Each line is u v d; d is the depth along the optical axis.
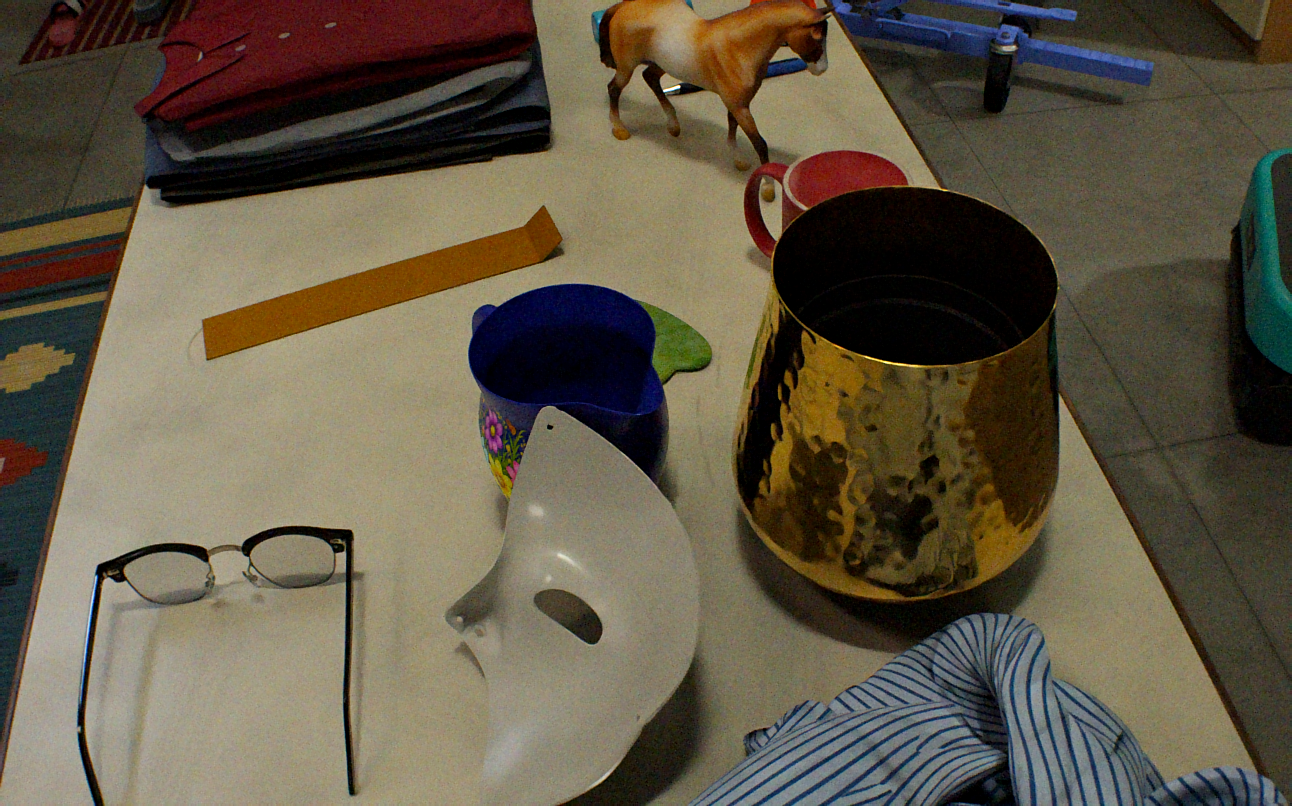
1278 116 2.260
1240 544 1.520
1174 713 0.558
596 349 0.668
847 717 0.475
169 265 0.884
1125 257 1.964
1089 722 0.464
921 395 0.496
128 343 0.821
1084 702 0.479
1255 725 1.328
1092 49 2.479
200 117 0.882
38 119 2.618
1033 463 0.540
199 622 0.642
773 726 0.536
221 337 0.814
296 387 0.773
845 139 0.934
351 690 0.605
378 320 0.816
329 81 0.895
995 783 0.483
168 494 0.713
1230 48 2.466
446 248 0.865
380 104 0.919
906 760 0.448
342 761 0.575
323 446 0.733
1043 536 0.644
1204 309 1.858
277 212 0.921
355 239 0.885
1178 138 2.216
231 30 1.002
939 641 0.544
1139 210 2.056
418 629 0.631
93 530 0.695
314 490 0.707
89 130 2.549
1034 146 2.216
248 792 0.565
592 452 0.570
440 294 0.830
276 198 0.935
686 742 0.572
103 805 0.556
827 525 0.552
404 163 0.940
